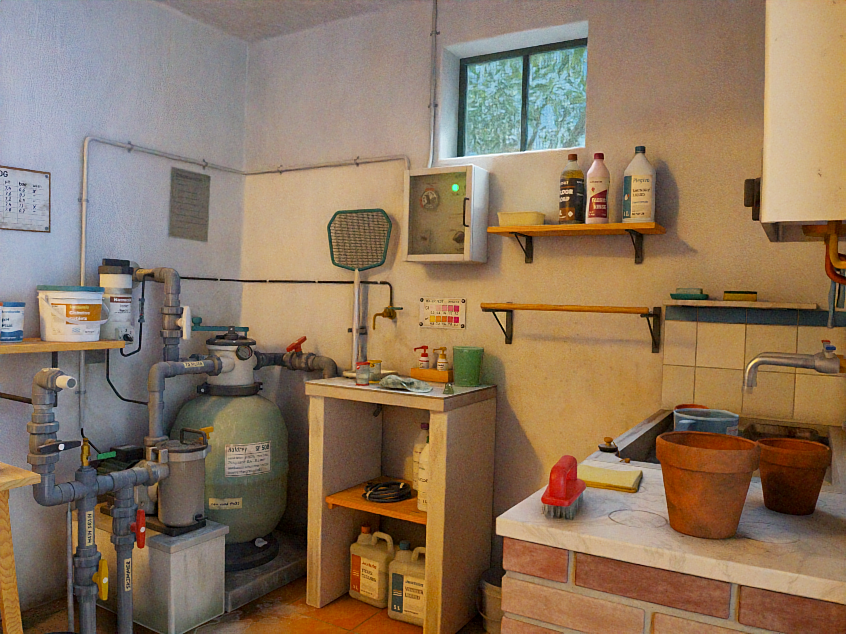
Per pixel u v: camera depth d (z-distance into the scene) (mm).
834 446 1692
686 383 2239
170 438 2732
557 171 2477
